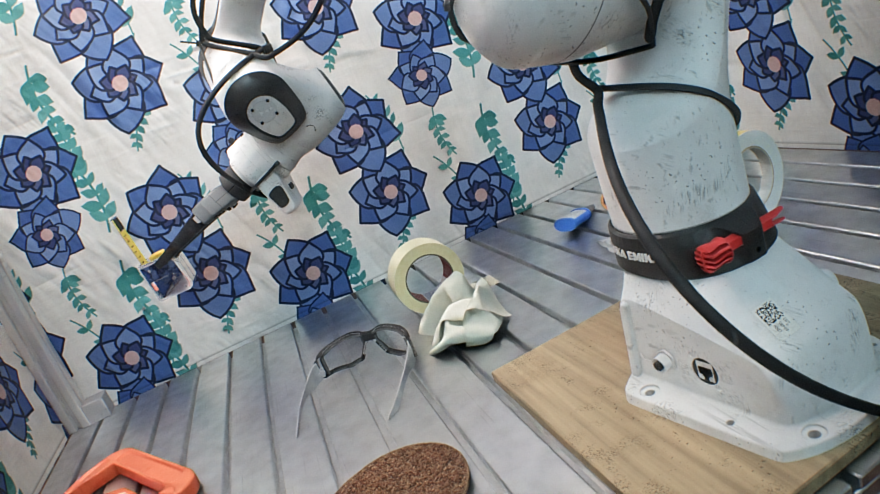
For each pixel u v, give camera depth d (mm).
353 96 1025
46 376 908
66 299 930
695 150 397
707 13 394
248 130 759
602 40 382
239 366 941
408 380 692
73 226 917
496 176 1129
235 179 798
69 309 933
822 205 696
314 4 981
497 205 1139
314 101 794
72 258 924
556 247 931
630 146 411
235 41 742
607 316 628
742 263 402
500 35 361
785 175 828
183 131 949
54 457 843
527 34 353
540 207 1140
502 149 1125
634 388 480
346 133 1031
